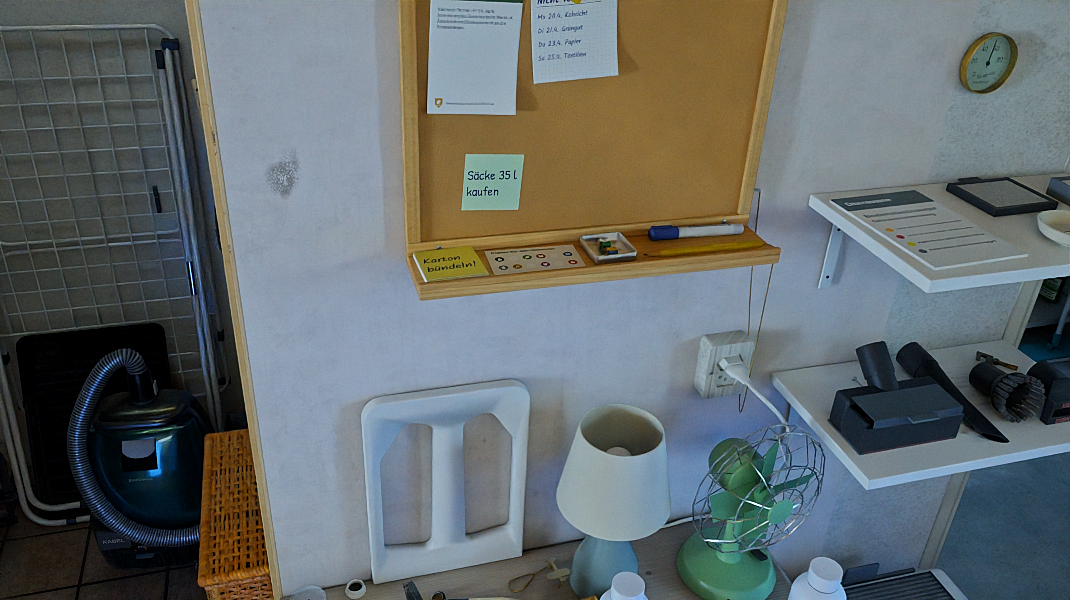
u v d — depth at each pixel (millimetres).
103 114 2119
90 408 1977
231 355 2537
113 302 2357
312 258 1080
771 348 1381
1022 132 1312
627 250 1138
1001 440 1274
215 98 955
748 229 1219
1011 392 1348
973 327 1494
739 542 1374
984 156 1313
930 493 1694
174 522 2083
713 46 1085
